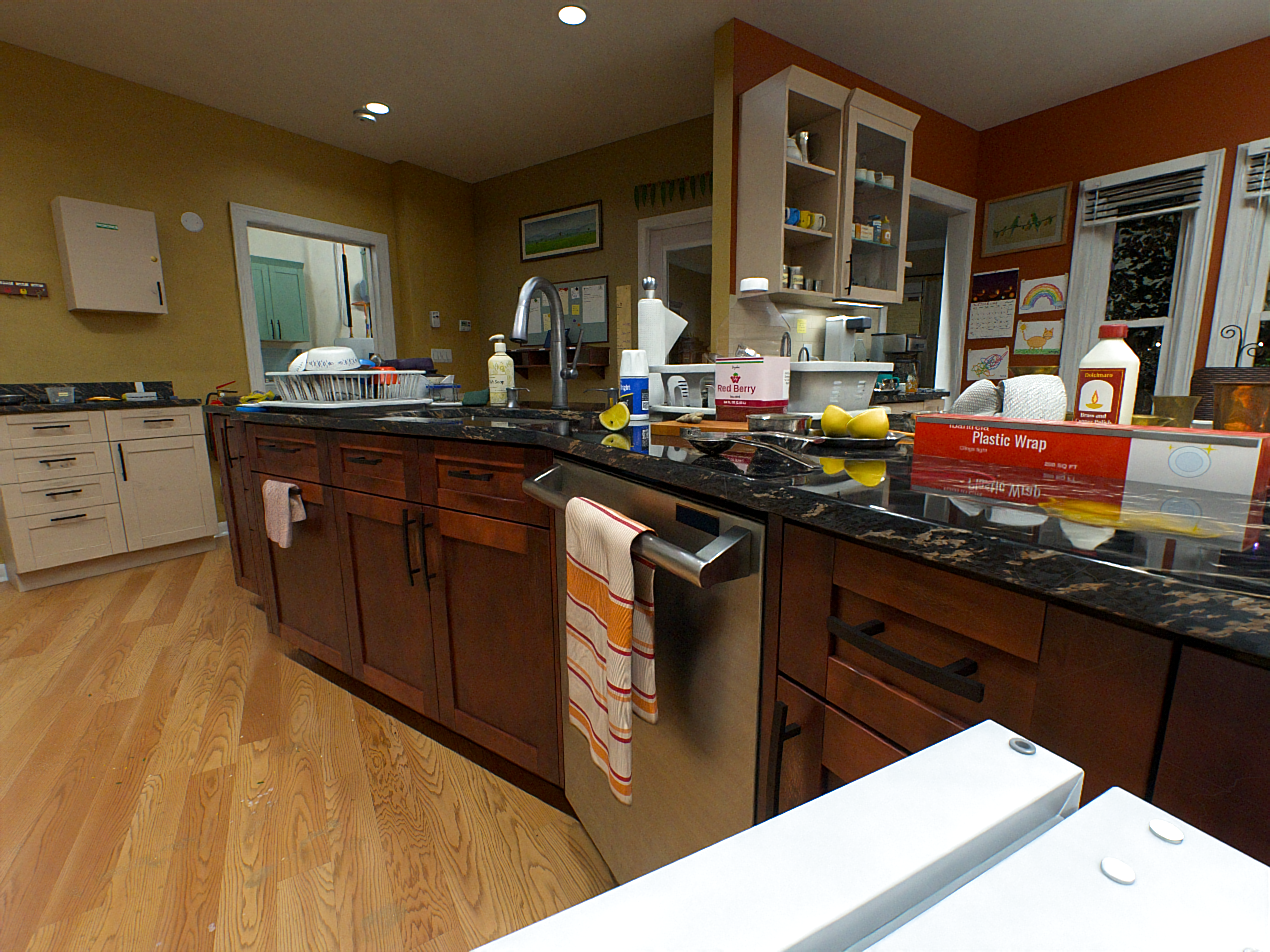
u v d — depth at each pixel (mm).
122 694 1806
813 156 2841
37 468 2635
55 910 1055
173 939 1004
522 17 2613
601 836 1057
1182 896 168
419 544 1396
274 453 1785
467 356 5034
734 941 158
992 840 200
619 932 161
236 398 2239
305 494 1693
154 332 3287
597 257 4279
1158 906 165
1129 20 2616
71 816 1291
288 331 5896
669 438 908
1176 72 3006
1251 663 272
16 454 2566
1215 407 672
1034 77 3151
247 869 1155
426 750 1536
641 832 902
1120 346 726
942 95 3372
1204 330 3035
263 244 5899
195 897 1089
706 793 721
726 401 1019
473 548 1292
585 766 1095
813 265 2915
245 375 3711
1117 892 170
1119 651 320
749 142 2682
